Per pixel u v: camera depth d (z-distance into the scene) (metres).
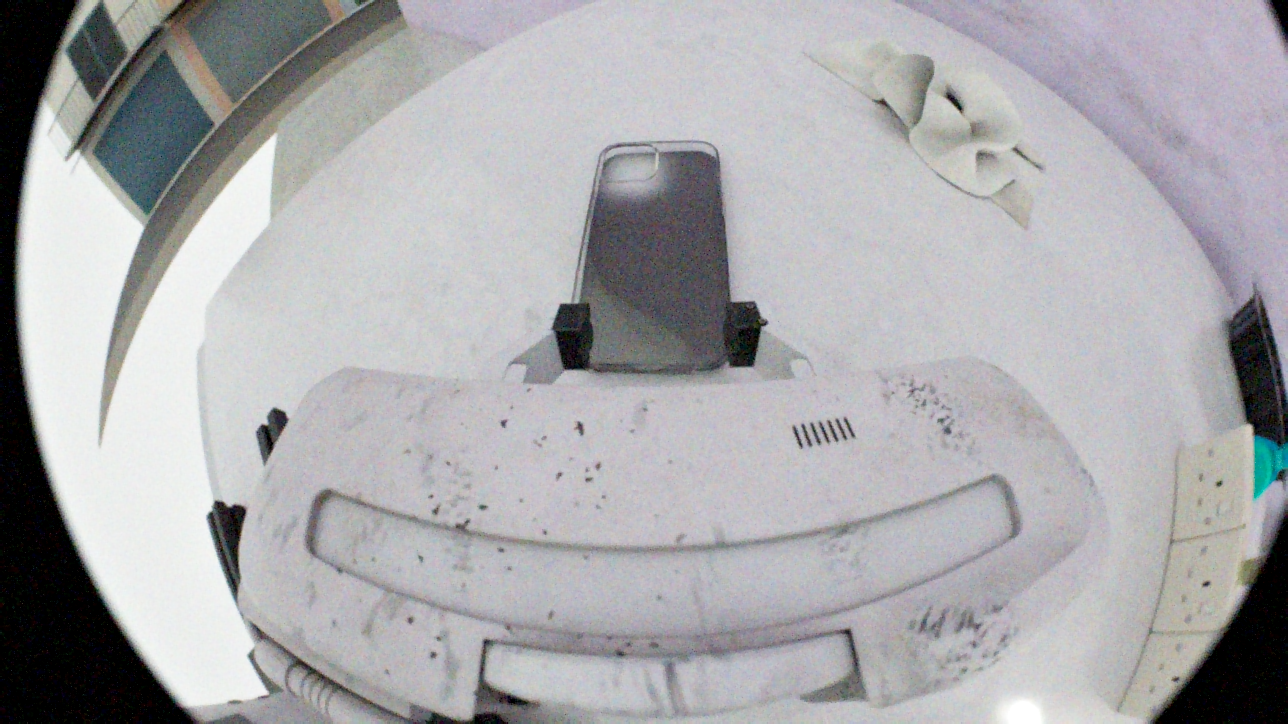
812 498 0.055
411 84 1.886
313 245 0.226
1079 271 0.185
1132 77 0.229
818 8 0.411
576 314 0.118
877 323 0.177
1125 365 0.139
